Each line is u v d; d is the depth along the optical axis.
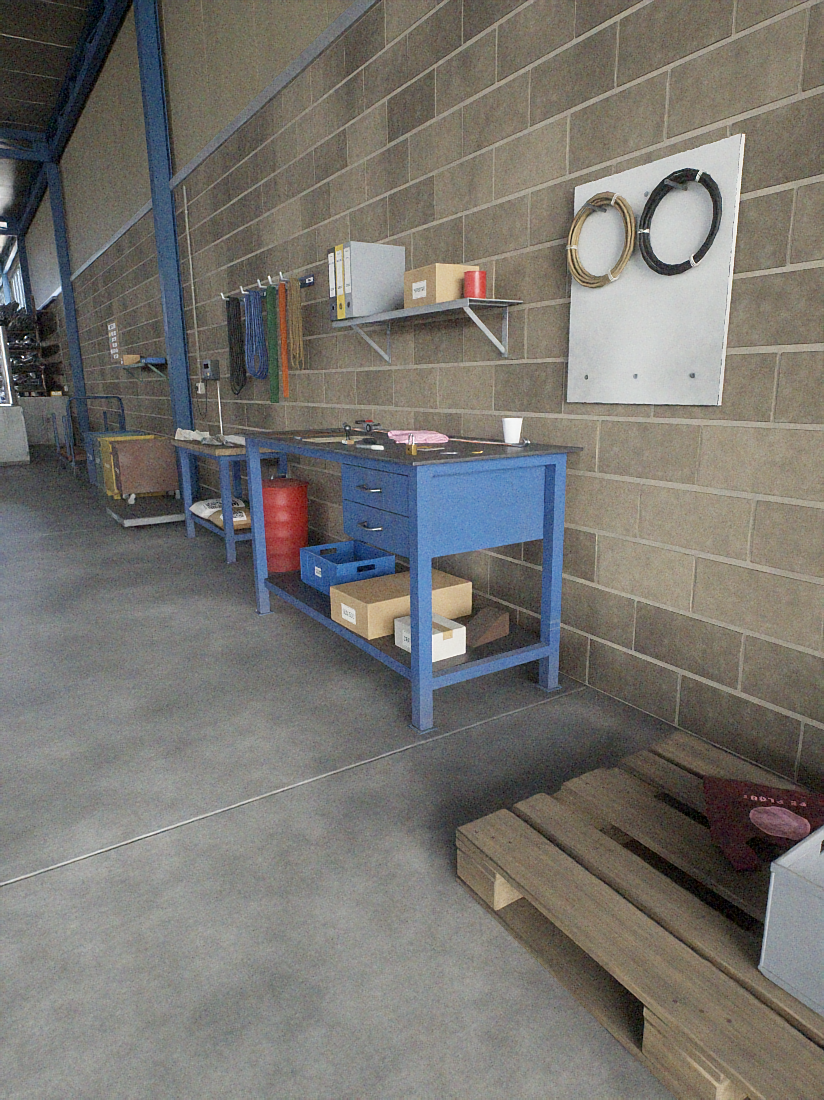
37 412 13.340
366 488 2.390
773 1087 0.993
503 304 2.696
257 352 4.826
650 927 1.286
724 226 1.898
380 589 2.784
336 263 3.218
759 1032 1.077
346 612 2.747
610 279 2.205
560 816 1.617
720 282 1.931
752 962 1.206
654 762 1.839
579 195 2.303
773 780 1.749
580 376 2.410
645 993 1.148
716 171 1.896
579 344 2.393
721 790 1.697
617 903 1.346
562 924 1.303
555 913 1.323
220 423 5.866
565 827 1.577
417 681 2.273
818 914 1.080
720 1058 1.037
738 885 1.389
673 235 2.032
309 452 2.736
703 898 1.524
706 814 1.642
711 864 1.450
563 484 2.440
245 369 5.114
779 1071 1.016
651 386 2.170
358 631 2.688
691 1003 1.128
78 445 9.785
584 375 2.394
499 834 1.556
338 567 3.057
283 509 4.208
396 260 3.222
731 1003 1.127
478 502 2.319
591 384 2.373
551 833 1.558
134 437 7.532
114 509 6.040
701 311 1.991
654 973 1.186
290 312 4.186
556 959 1.369
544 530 2.496
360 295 3.159
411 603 2.235
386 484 2.271
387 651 2.514
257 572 3.460
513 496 2.396
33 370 14.839
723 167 1.878
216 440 4.518
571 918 1.310
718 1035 1.073
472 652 2.494
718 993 1.146
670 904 1.342
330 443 2.705
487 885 1.501
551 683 2.605
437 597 2.783
